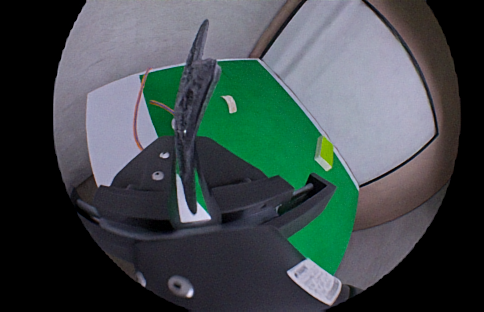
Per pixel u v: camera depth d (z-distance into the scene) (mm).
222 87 533
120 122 225
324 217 400
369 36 429
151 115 302
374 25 373
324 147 624
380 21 332
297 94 871
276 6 686
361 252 508
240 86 601
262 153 450
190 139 66
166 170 51
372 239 566
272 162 449
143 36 305
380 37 383
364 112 607
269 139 507
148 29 300
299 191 62
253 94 618
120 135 211
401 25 256
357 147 685
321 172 559
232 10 530
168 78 404
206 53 695
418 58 251
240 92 576
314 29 634
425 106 262
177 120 94
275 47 837
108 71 247
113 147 181
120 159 183
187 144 72
